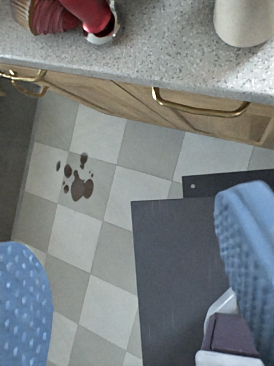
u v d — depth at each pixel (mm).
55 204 1514
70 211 1477
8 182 1642
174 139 1249
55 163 1507
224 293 461
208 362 305
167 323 505
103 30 338
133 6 337
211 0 302
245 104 389
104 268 1406
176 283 497
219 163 1177
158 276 510
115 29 334
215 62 302
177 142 1244
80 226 1455
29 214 1586
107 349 1412
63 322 1515
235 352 315
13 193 1629
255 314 59
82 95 854
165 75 324
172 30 320
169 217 499
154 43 328
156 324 514
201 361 308
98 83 601
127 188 1345
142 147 1309
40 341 78
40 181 1549
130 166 1336
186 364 494
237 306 415
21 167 1600
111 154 1373
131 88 566
